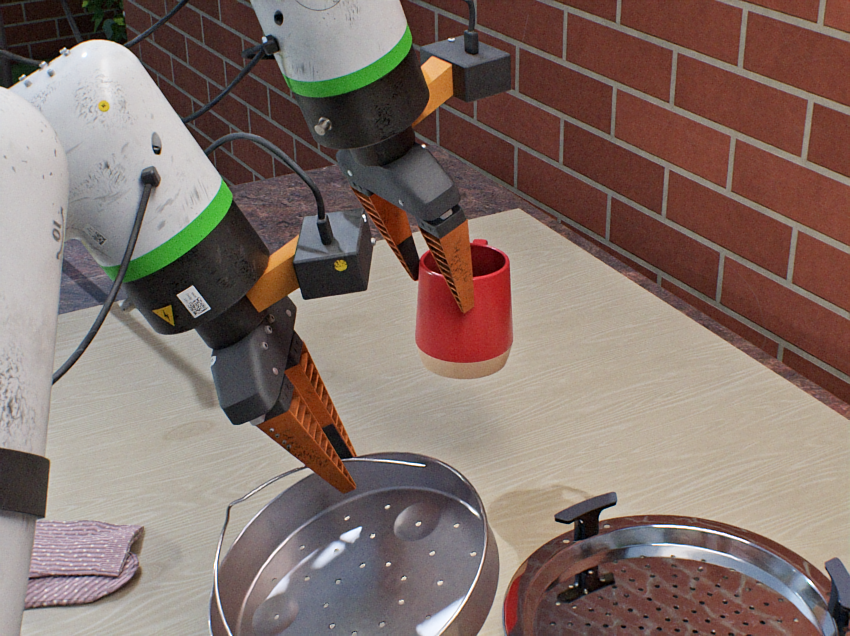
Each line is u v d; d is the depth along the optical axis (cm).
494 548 97.1
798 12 144.3
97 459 132.3
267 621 102.6
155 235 89.3
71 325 157.5
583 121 183.4
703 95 160.9
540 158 194.8
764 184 155.7
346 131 103.4
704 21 157.4
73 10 499.2
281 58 101.1
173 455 132.7
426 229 109.4
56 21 497.6
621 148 177.5
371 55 99.6
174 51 319.1
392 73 101.6
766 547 115.1
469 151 211.8
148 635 109.3
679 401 139.9
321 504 108.4
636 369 145.9
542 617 110.1
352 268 92.0
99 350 152.0
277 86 271.2
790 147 150.5
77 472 130.4
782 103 149.8
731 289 165.5
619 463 130.0
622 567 115.5
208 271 91.5
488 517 122.6
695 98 162.3
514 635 105.9
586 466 129.6
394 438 134.7
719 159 161.3
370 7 98.0
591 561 116.5
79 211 88.4
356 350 150.9
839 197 146.0
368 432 135.7
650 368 146.0
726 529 117.5
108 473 130.1
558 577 114.7
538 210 185.1
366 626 98.3
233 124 297.8
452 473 101.6
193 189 90.1
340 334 154.3
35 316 45.9
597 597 112.0
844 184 144.9
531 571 112.9
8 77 169.0
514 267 169.1
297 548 107.0
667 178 170.8
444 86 109.5
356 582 101.9
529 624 108.7
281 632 101.0
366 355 149.8
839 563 108.5
